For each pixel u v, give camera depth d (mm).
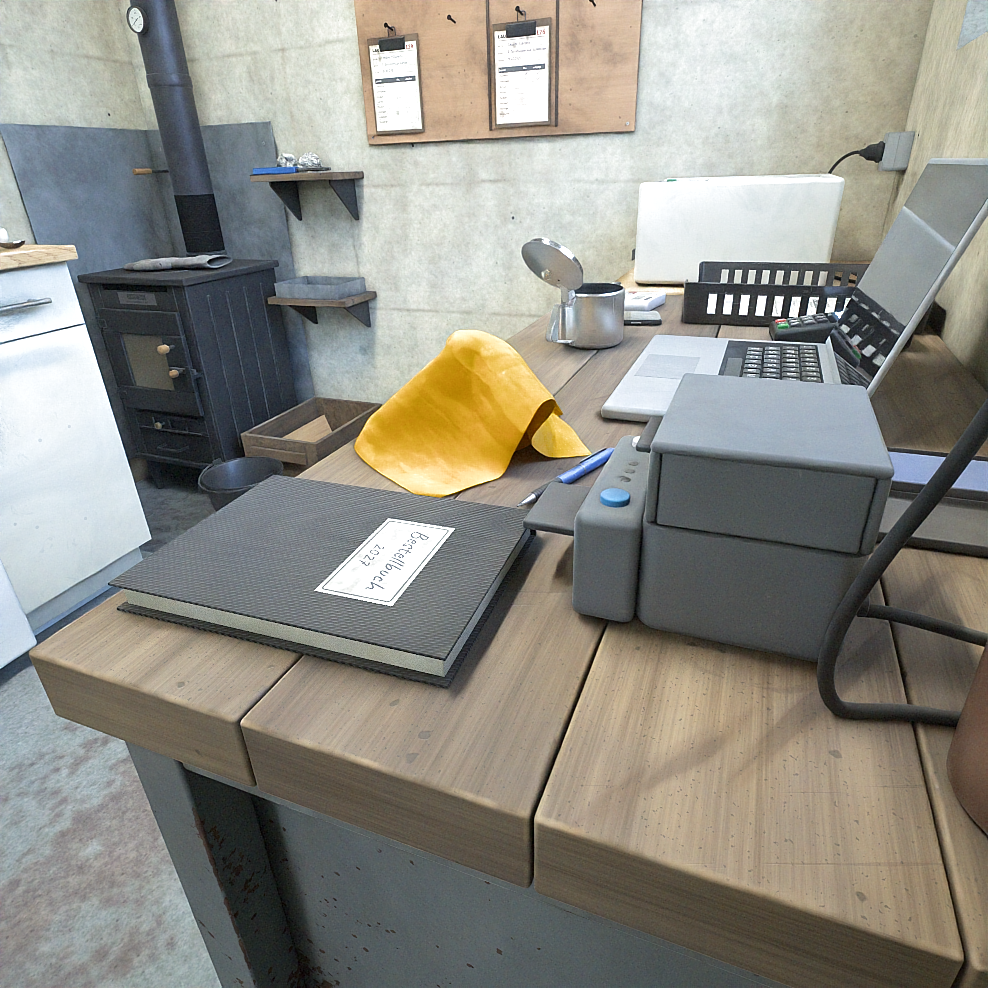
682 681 327
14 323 1397
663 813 261
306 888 513
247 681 337
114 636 374
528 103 1742
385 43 1802
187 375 1961
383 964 520
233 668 346
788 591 315
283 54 1954
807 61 1507
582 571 355
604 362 861
